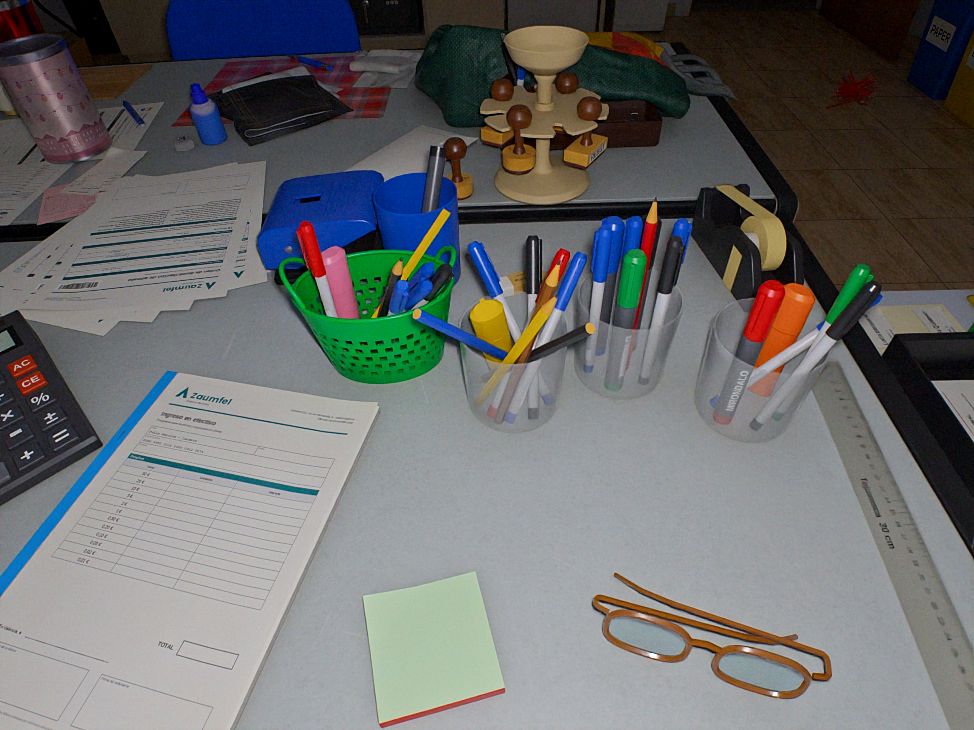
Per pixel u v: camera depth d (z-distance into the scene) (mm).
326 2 1226
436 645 360
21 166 860
